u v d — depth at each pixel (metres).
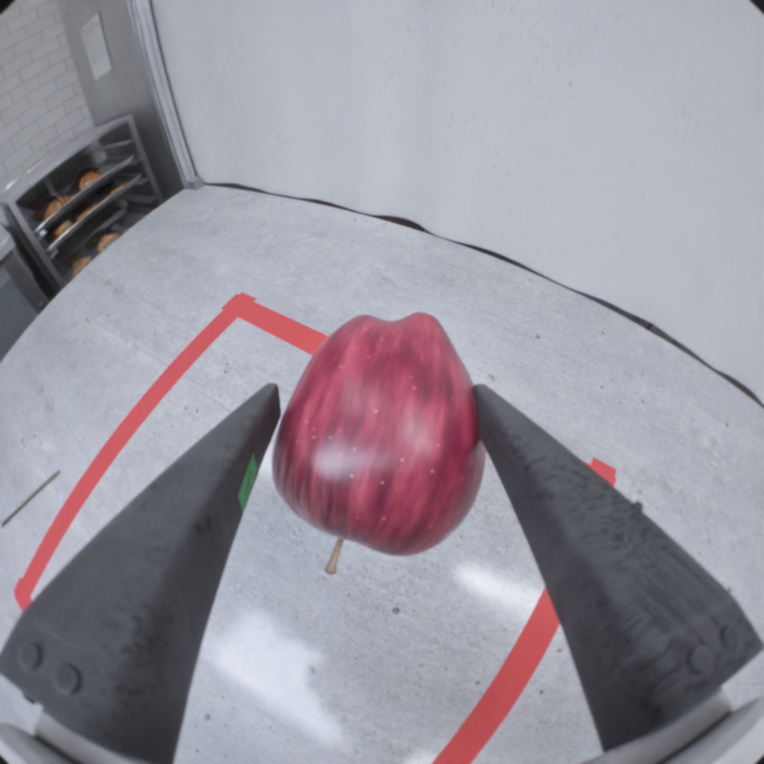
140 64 0.610
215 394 0.393
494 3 0.212
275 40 0.355
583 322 0.440
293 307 0.463
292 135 0.516
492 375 0.397
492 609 0.264
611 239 0.383
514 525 0.306
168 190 1.120
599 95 0.247
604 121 0.268
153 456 0.350
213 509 0.059
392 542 0.094
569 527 0.053
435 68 0.324
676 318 0.402
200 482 0.061
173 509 0.053
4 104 0.460
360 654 0.247
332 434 0.093
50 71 0.558
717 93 0.149
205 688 0.217
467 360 0.409
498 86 0.307
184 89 0.502
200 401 0.389
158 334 0.452
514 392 0.384
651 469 0.322
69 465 0.339
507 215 0.459
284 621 0.263
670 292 0.385
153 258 0.564
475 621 0.259
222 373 0.409
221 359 0.421
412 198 0.534
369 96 0.398
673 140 0.233
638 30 0.152
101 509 0.311
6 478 0.319
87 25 0.443
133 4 0.270
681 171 0.254
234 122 0.549
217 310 0.469
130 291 0.515
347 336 0.110
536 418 0.365
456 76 0.317
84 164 1.042
